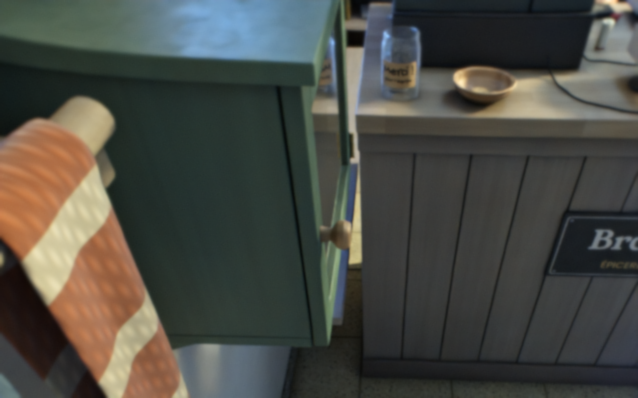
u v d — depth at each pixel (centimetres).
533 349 157.2
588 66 115.0
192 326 54.7
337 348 176.2
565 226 122.4
